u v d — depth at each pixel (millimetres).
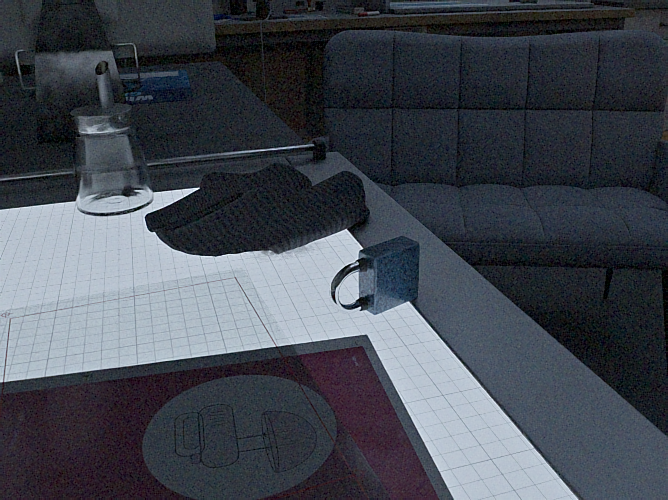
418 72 2036
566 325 2127
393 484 278
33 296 444
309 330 397
